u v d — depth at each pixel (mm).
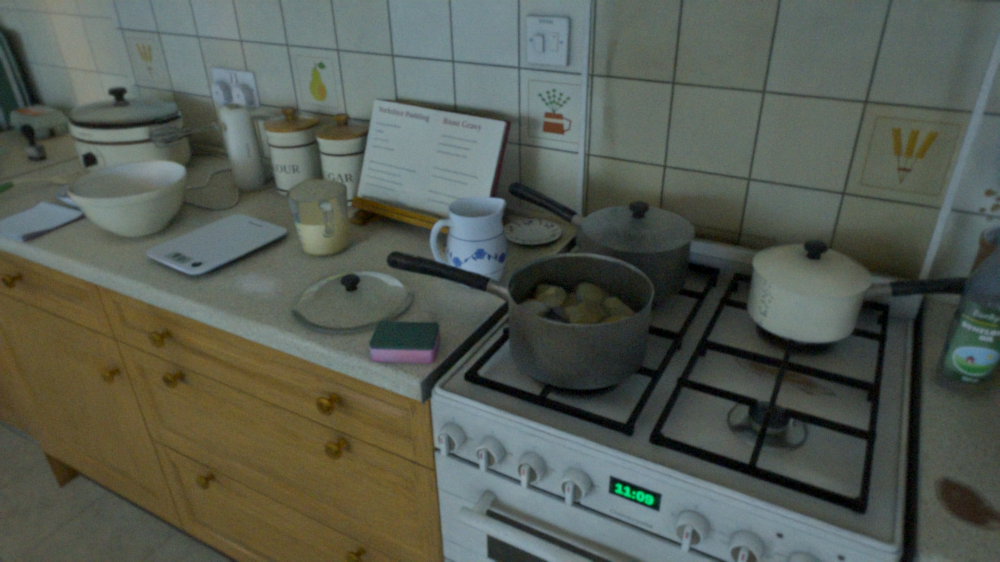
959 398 902
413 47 1412
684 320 1112
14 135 2044
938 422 862
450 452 1002
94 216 1329
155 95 1892
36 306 1532
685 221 1127
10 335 1679
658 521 856
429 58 1410
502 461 953
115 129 1601
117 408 1565
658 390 956
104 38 1891
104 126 1598
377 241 1355
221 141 1843
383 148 1423
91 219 1344
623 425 854
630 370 914
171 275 1246
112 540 1850
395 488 1144
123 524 1898
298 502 1329
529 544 906
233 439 1348
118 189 1467
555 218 1414
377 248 1328
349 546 1307
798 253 1014
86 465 1822
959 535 711
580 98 1281
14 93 2086
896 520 743
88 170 1701
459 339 1046
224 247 1303
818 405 921
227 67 1705
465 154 1317
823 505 771
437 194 1356
